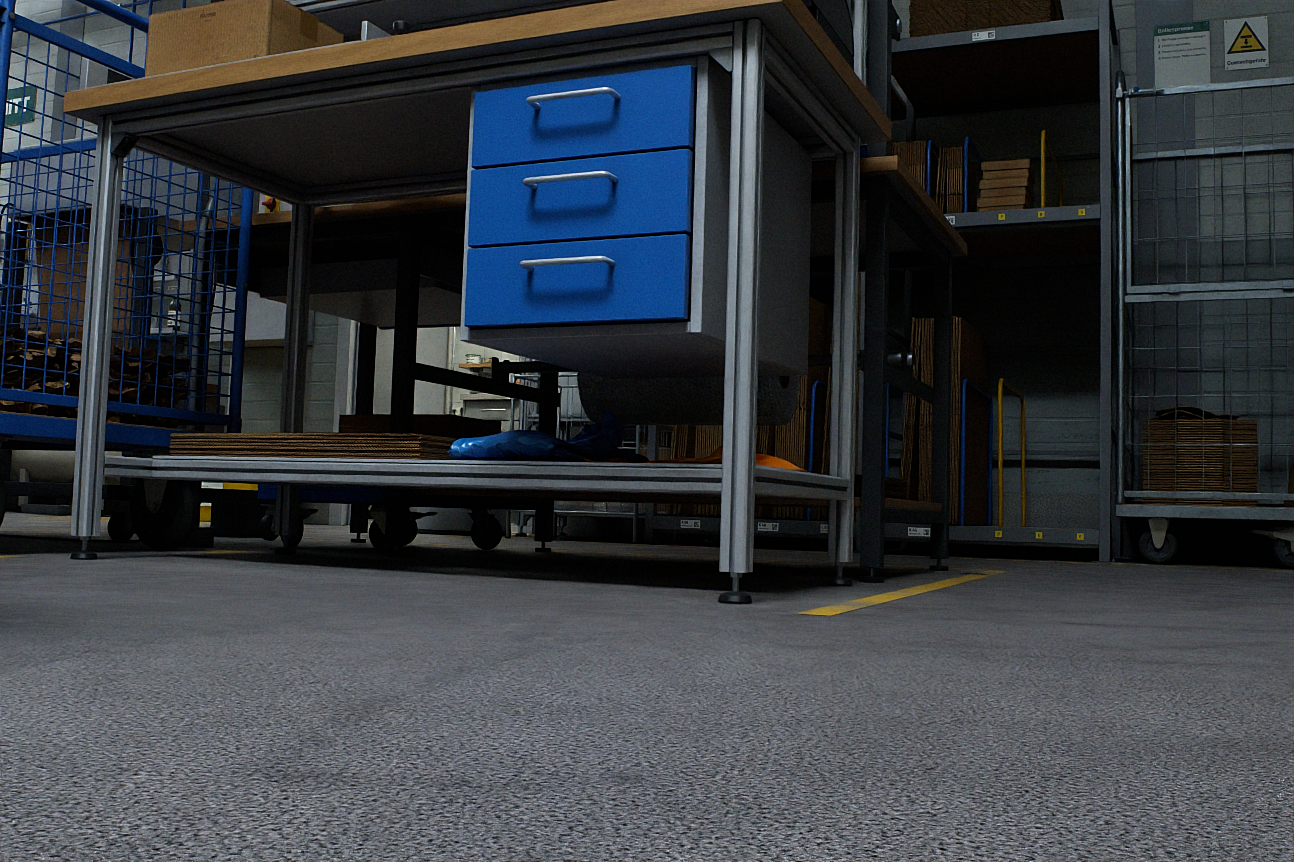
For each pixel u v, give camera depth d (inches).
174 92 87.24
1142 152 192.00
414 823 19.24
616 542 191.73
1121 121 163.73
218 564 90.96
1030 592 88.24
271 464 90.96
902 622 59.75
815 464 184.12
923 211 108.47
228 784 21.33
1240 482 159.72
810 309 181.36
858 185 92.31
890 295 207.15
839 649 46.77
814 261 129.38
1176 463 163.54
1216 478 160.79
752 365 69.85
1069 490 193.02
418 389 359.16
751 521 69.75
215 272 127.36
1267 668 43.63
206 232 126.02
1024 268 195.18
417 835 18.54
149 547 115.47
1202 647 50.87
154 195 119.19
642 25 72.73
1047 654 46.85
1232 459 160.30
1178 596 87.76
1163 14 192.08
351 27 112.34
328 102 83.65
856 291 91.68
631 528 223.43
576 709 30.89
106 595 59.64
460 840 18.36
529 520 231.72
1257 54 185.85
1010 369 198.19
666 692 34.30
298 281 112.20
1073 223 166.09
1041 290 197.03
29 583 65.21
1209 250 187.03
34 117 297.85
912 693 35.45
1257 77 185.83
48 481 267.64
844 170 92.25
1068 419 193.93
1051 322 196.08
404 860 17.20
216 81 85.64
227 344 259.45
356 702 30.73
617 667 39.44
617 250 73.43
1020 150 199.99
